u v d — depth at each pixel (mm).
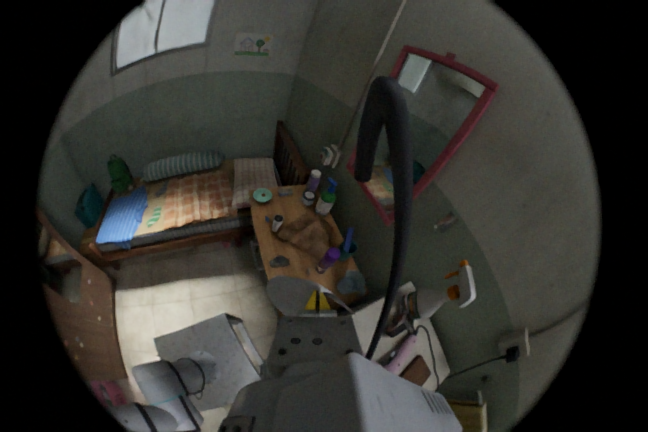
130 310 680
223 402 353
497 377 139
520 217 178
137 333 612
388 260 578
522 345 105
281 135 1283
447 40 164
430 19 149
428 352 332
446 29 139
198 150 1217
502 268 221
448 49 181
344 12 378
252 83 954
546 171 98
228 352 509
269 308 1159
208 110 975
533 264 144
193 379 254
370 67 434
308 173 944
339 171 768
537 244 138
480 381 187
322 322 142
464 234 316
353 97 565
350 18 377
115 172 674
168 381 160
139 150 847
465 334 293
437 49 207
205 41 503
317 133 886
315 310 184
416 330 354
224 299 1088
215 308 1024
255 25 543
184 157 1051
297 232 693
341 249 666
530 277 148
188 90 749
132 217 769
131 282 809
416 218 449
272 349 103
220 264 1234
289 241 712
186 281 1050
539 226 133
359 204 682
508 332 170
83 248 450
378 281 641
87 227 564
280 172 1480
